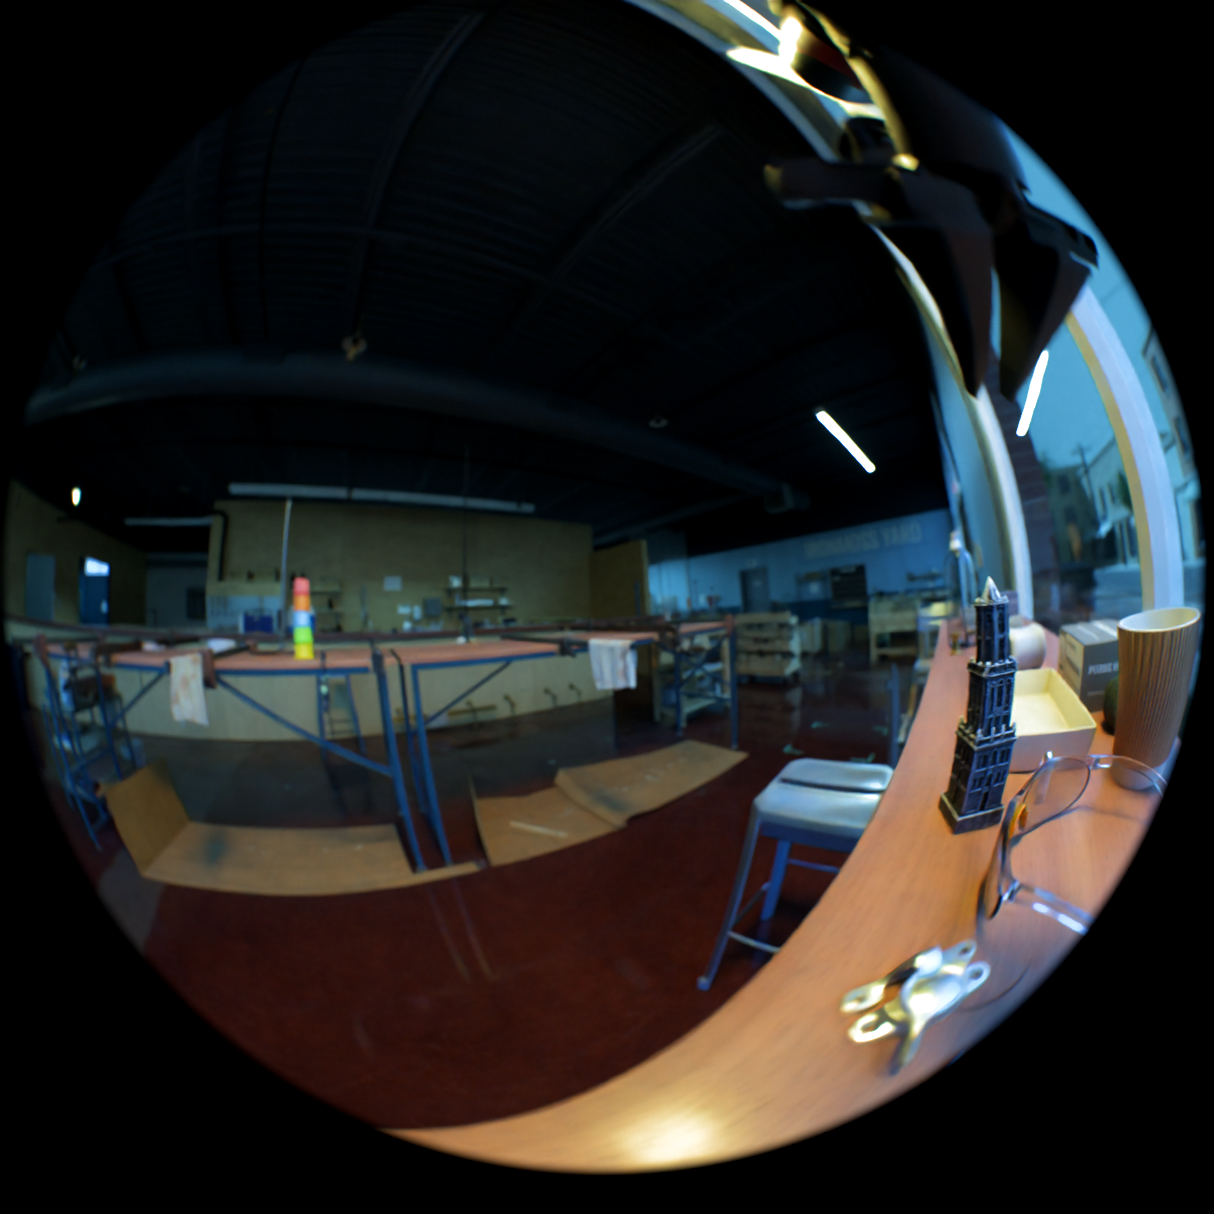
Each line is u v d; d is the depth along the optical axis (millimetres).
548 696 4458
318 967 441
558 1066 304
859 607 7578
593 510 10970
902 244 69
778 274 2475
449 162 1270
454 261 2272
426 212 1671
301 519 4586
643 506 10776
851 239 1836
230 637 2277
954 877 82
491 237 2068
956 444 1972
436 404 2958
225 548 3709
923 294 960
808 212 1688
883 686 3481
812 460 7236
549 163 1450
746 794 1906
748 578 10473
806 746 2434
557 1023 481
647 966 732
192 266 726
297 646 1184
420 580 5760
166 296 877
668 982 646
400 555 5591
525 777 2426
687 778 2254
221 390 1714
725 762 2430
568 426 3760
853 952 72
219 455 4005
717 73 581
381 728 3203
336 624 4807
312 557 4668
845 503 7868
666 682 3791
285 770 1930
